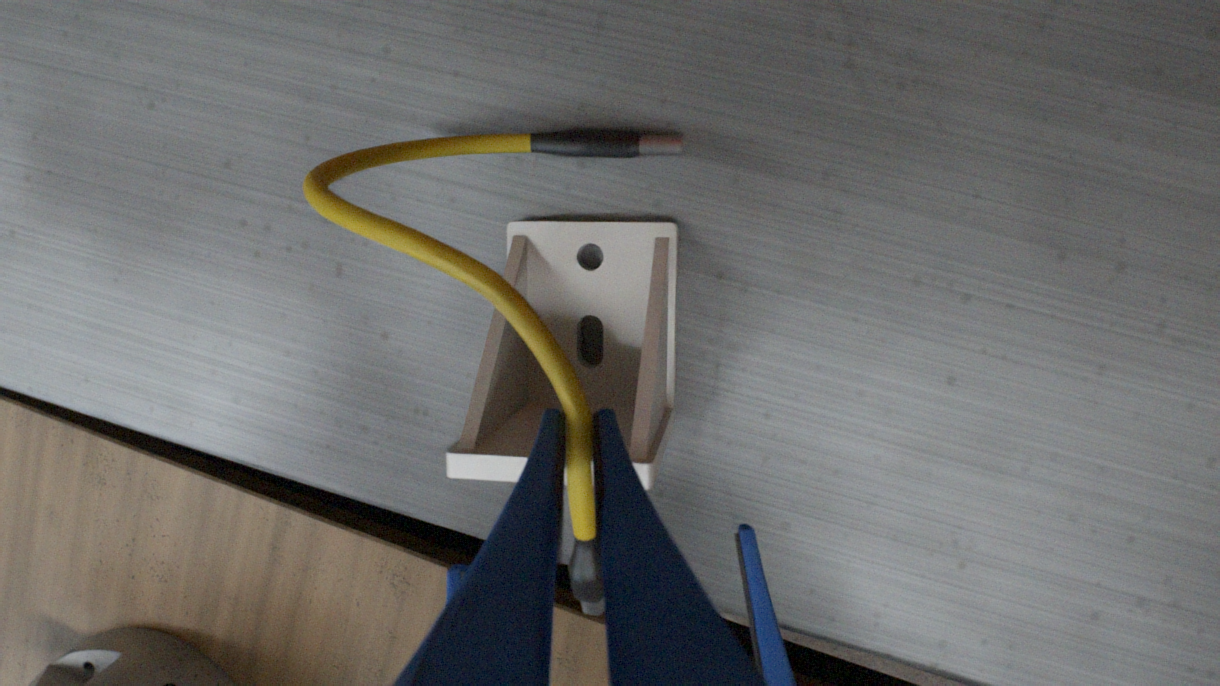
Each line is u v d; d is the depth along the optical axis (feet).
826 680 1.184
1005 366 0.730
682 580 0.345
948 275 0.727
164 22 0.810
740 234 0.751
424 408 0.827
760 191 0.742
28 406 1.268
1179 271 0.695
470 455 0.613
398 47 0.776
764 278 0.753
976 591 0.765
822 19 0.712
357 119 0.793
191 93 0.817
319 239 0.818
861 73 0.713
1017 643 0.766
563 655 1.177
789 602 0.796
